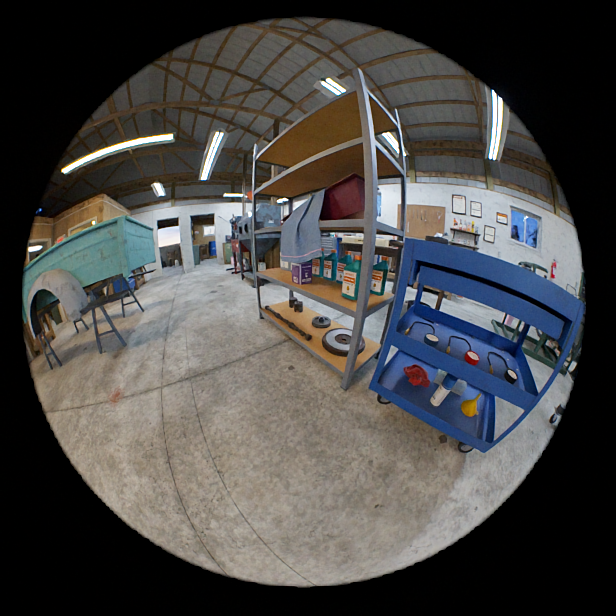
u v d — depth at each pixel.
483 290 0.295
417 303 0.836
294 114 2.395
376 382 0.678
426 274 0.452
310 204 0.848
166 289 2.806
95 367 0.578
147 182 2.845
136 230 0.986
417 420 0.592
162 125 1.809
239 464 0.438
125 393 0.555
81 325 1.008
